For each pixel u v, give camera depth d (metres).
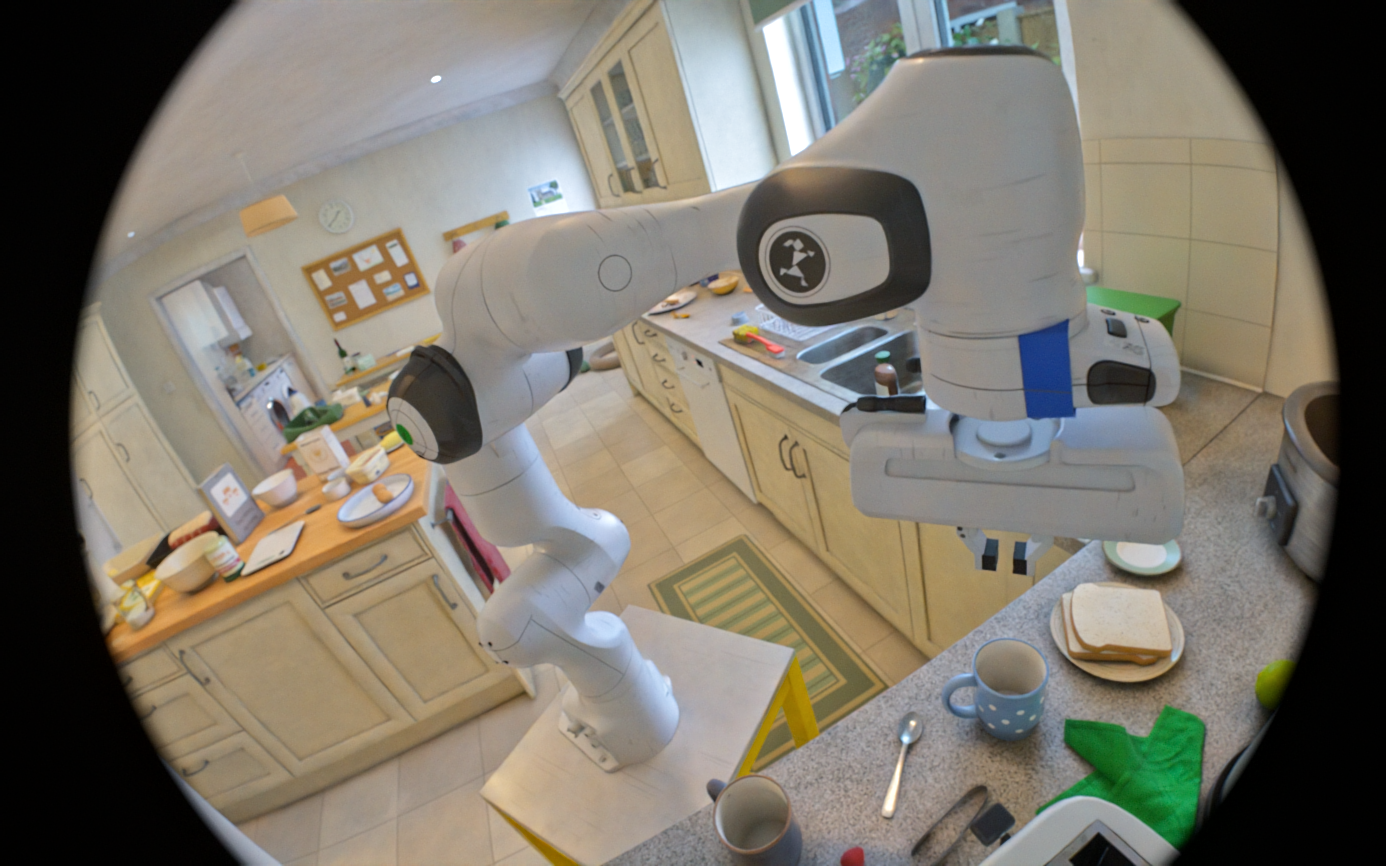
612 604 2.348
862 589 1.798
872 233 0.253
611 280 0.411
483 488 0.618
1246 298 0.916
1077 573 0.763
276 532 1.690
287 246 4.205
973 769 0.581
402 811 1.696
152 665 1.404
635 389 4.349
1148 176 1.000
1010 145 0.217
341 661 1.661
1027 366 0.259
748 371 1.784
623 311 0.429
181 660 1.414
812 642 1.885
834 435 1.518
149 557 1.736
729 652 0.985
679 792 0.781
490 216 4.764
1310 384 0.665
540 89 4.571
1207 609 0.638
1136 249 1.093
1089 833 0.344
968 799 0.555
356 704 1.736
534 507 0.653
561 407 4.637
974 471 0.334
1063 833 0.352
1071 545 0.833
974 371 0.274
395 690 1.770
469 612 1.788
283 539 1.625
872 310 0.282
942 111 0.223
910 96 0.230
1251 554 0.676
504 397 0.520
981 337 0.262
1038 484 0.317
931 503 0.359
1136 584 0.712
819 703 1.676
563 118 4.743
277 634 1.558
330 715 1.710
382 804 1.735
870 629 1.869
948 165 0.232
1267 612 0.594
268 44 1.739
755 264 0.295
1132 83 0.944
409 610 1.710
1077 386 0.259
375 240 4.461
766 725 0.876
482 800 1.676
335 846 1.609
